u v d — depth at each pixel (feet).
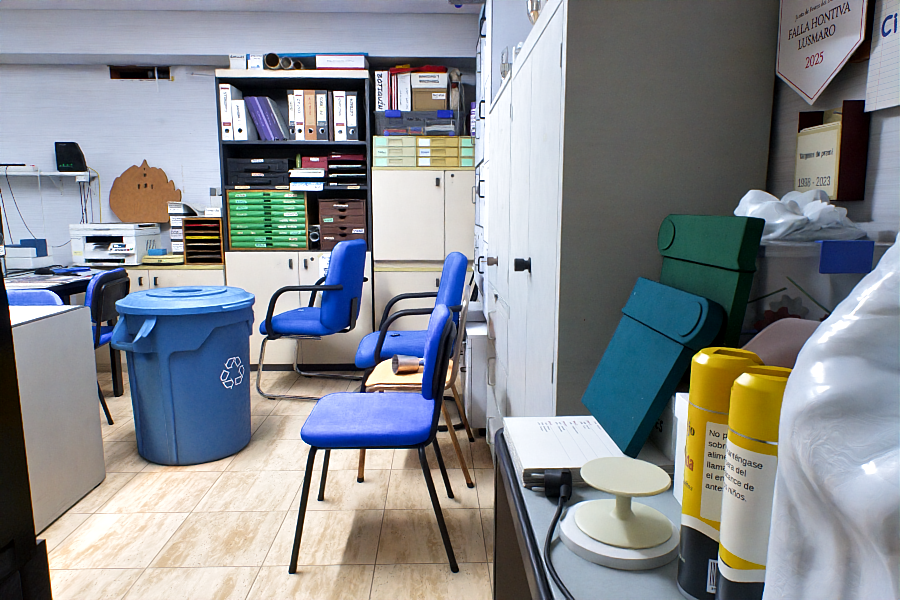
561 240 3.941
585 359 4.072
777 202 2.944
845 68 3.263
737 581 1.726
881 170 3.003
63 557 6.562
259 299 13.608
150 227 13.936
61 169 13.878
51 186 14.389
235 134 13.132
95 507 7.654
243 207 13.363
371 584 6.100
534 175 4.958
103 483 8.317
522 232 5.650
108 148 14.292
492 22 8.851
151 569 6.347
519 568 3.654
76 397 7.725
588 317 4.027
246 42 13.061
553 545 2.339
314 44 13.108
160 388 8.616
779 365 2.198
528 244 5.290
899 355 0.930
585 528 2.342
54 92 14.062
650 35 3.759
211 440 8.931
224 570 6.331
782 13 3.626
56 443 7.314
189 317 8.442
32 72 13.980
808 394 0.982
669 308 3.047
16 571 0.411
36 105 14.095
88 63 13.882
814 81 3.339
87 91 14.080
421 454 6.174
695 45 3.776
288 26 13.035
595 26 3.741
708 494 1.913
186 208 13.790
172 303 8.421
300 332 11.637
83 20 12.895
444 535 6.241
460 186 13.349
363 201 13.747
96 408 8.179
